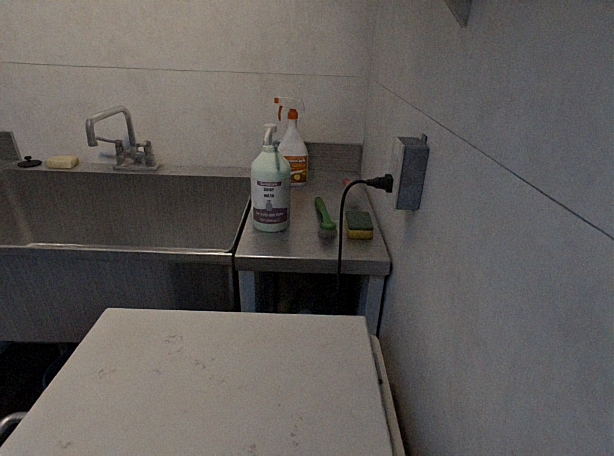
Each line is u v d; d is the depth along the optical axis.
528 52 0.348
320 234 0.894
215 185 1.282
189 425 0.514
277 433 0.508
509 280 0.368
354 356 0.638
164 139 1.328
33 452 0.477
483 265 0.422
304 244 0.874
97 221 1.338
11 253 0.822
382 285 0.889
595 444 0.259
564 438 0.288
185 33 1.178
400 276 0.779
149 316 0.708
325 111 1.284
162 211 1.322
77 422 0.513
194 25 1.168
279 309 1.587
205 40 1.187
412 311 0.687
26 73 1.233
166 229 1.350
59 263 0.842
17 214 1.314
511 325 0.362
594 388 0.260
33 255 0.824
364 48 1.196
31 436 0.495
